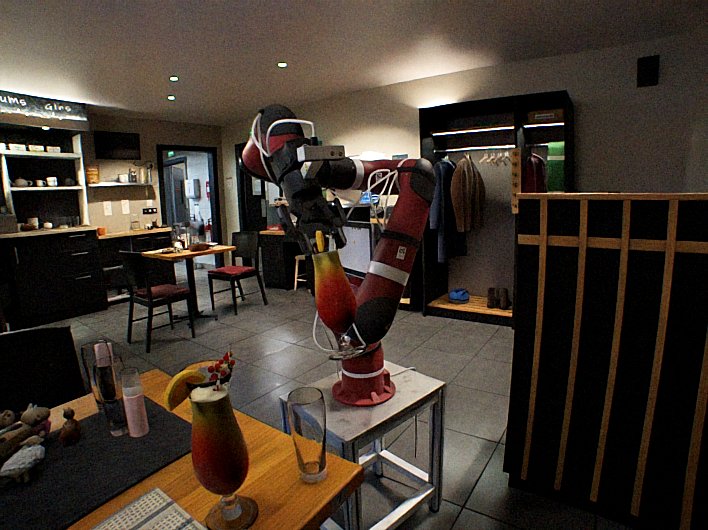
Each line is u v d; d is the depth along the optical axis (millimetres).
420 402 1184
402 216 962
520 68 3415
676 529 1127
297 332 3433
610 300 1141
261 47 2931
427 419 1995
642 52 2837
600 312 1164
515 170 3047
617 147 3069
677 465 1085
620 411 1162
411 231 962
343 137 4699
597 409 1204
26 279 3534
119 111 4416
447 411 2062
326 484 564
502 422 1914
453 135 3724
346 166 1015
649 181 2969
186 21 2338
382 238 979
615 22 2502
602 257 1138
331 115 4751
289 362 2790
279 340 3241
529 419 1336
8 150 3523
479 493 1425
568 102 2852
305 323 3679
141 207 5041
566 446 1280
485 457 1646
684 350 1036
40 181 3849
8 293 3463
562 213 1190
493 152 3698
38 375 1028
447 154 3669
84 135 4316
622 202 1081
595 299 1168
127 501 515
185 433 688
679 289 1024
